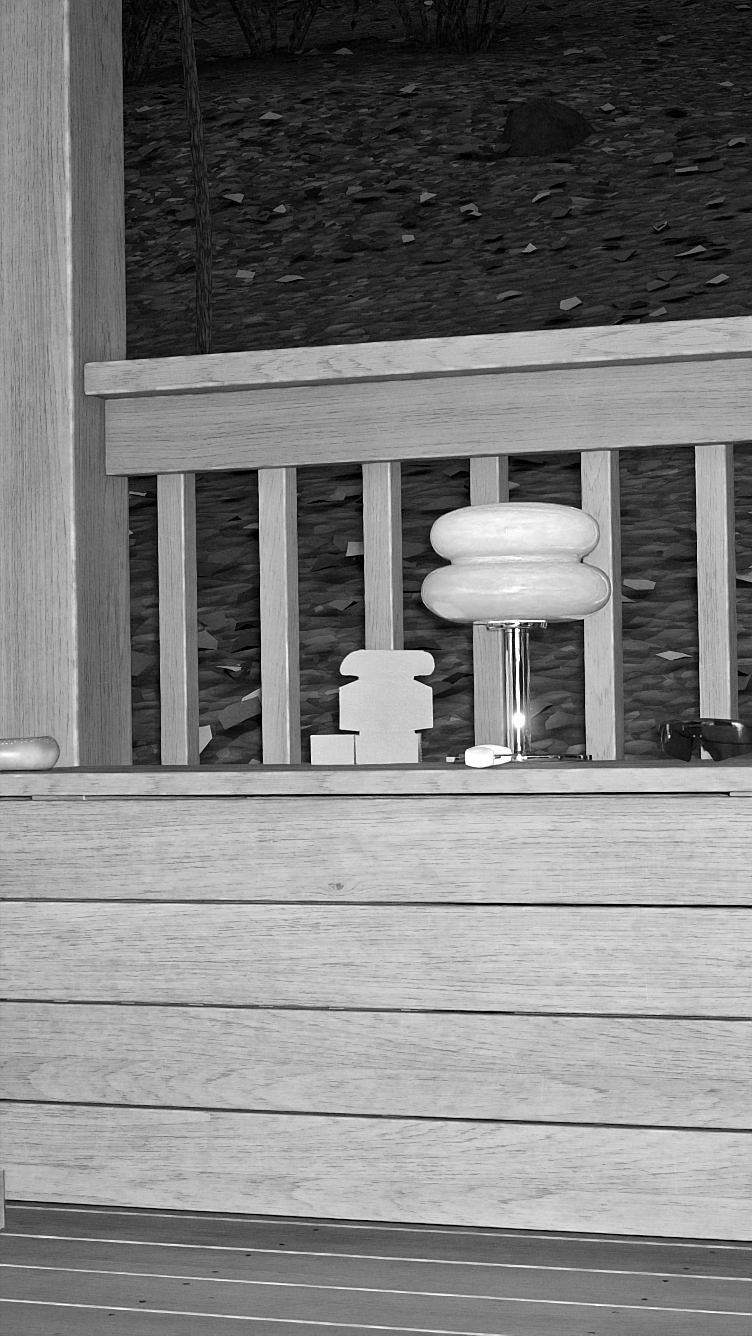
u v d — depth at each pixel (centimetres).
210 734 509.0
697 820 259.9
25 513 334.9
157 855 280.9
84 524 334.7
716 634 314.5
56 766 333.1
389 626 329.5
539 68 1150.4
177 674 339.9
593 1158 263.4
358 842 272.7
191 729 340.5
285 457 330.5
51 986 285.3
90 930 283.7
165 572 340.6
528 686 301.1
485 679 324.9
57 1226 289.1
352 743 305.6
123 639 343.0
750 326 304.2
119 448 338.8
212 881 278.6
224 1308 247.2
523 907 266.3
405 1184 270.5
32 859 286.3
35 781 283.9
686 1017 270.9
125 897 282.2
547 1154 265.1
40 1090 285.7
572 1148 264.2
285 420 330.6
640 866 261.9
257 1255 271.8
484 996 267.6
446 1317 241.9
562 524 294.4
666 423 313.0
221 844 278.2
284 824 275.7
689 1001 260.0
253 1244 277.5
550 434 318.1
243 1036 277.2
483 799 267.9
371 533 330.4
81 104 336.1
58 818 285.2
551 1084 265.0
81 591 333.7
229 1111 278.2
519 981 266.3
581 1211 263.8
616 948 262.7
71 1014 284.4
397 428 325.2
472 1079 268.0
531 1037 265.8
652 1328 236.1
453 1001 268.8
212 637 556.4
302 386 330.0
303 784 272.7
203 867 279.0
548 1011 265.3
